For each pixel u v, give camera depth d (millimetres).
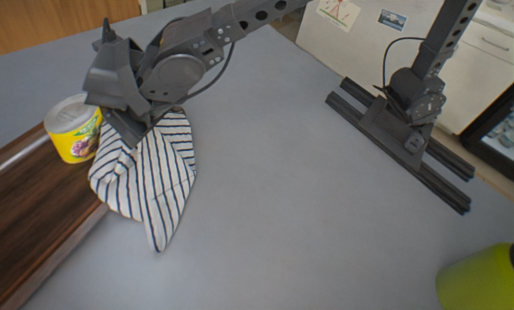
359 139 574
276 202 439
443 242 427
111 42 364
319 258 384
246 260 369
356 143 564
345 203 455
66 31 1478
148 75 260
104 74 265
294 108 621
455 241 431
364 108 656
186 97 307
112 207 369
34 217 361
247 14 274
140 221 388
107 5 1586
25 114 504
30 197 380
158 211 374
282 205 437
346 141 564
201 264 358
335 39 1673
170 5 1960
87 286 324
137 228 381
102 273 336
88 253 350
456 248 422
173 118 492
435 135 1551
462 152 1476
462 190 509
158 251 353
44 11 1346
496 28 1206
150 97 275
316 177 486
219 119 562
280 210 430
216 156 491
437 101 456
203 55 274
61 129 385
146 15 863
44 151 437
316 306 340
